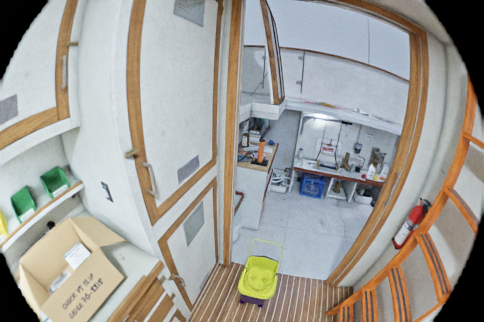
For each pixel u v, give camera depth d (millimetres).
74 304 195
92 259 314
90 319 237
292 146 2788
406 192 693
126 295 370
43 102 239
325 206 2261
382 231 836
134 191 420
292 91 2488
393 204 740
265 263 1234
